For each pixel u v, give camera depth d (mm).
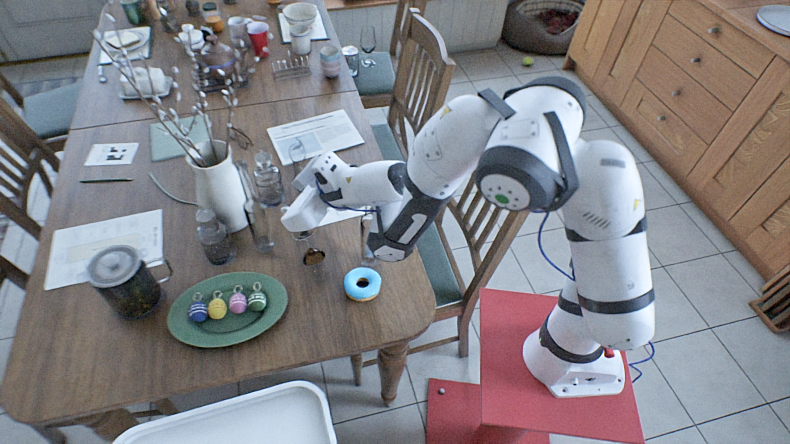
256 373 1076
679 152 2427
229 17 2145
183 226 1352
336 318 1166
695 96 2264
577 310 873
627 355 1911
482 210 1460
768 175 1984
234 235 1332
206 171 1143
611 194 604
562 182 593
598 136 2809
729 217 2203
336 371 1858
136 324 1150
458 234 2313
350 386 1820
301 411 1028
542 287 2119
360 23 3027
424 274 1252
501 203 622
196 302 1146
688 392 1814
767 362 1896
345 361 1885
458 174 736
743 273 2177
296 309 1181
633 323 709
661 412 1765
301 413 1025
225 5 2234
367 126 1653
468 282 2133
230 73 1768
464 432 1701
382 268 1264
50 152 1859
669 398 1799
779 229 1987
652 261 2217
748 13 1997
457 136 667
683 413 1763
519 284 2128
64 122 2110
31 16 3103
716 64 2125
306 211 960
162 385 1053
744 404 1786
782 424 1738
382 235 904
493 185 605
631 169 601
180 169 1504
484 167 606
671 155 2473
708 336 1968
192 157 1170
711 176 2258
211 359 1094
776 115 1913
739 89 2040
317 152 1553
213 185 1186
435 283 1574
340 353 1107
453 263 1669
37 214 2373
